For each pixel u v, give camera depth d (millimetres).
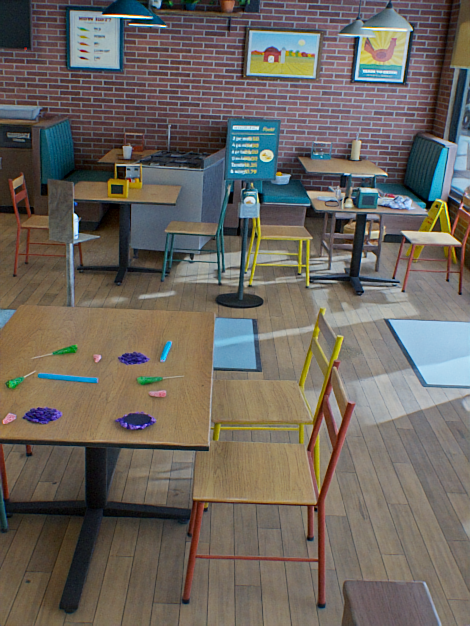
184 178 6460
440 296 6132
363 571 2804
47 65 8261
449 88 7976
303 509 3169
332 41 8185
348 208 5810
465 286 6439
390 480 3418
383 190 8274
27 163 8098
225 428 3415
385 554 2906
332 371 2660
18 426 2281
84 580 2614
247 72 8287
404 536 3021
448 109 7971
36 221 6115
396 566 2840
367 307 5775
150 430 2295
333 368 2651
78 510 2994
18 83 8328
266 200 7663
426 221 7164
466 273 6838
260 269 6653
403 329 5322
